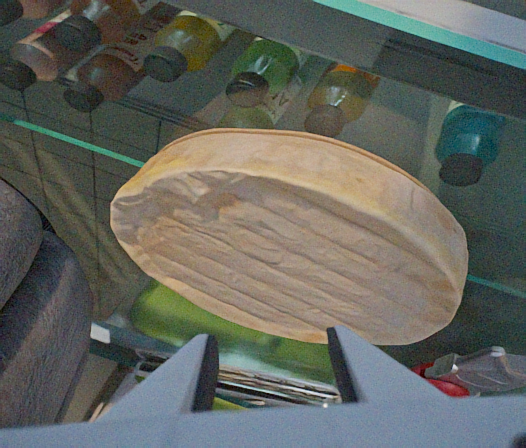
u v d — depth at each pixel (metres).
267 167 0.154
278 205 0.165
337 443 0.055
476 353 0.242
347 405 0.061
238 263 0.206
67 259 0.246
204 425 0.060
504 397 0.061
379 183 0.157
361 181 0.156
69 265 0.246
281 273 0.203
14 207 0.214
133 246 0.220
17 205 0.217
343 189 0.151
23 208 0.222
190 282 0.236
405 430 0.057
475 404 0.060
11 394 0.200
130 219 0.202
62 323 0.231
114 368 3.871
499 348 0.233
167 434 0.059
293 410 0.061
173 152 0.178
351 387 0.103
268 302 0.228
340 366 0.111
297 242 0.180
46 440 0.060
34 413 0.215
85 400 3.657
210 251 0.205
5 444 0.060
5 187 0.224
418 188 0.167
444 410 0.059
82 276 0.258
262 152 0.159
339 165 0.156
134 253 0.223
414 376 0.097
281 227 0.176
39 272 0.229
